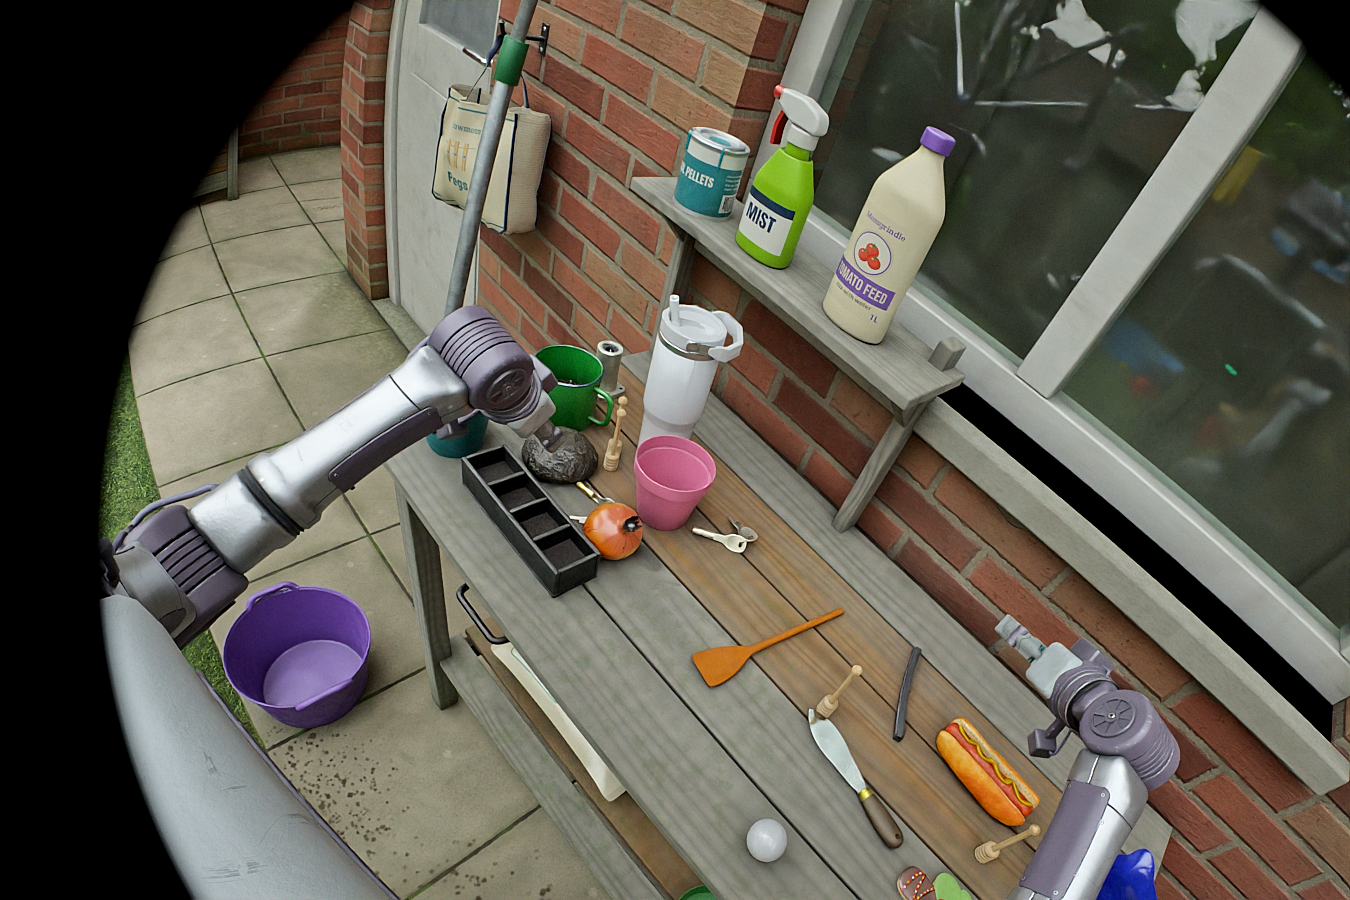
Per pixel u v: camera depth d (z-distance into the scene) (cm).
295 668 130.6
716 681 74.3
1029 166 194.7
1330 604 160.2
